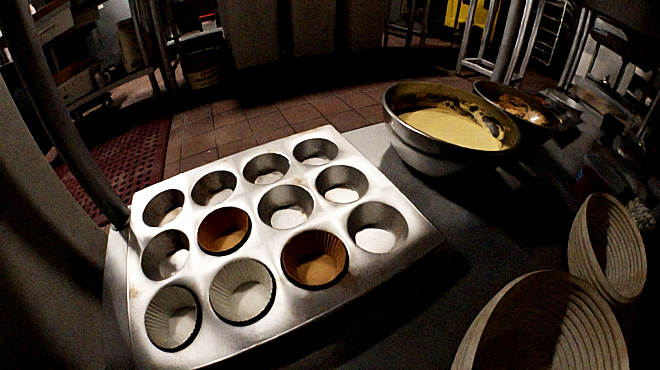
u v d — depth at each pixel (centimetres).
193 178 31.6
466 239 28.4
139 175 71.9
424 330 20.6
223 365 17.5
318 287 23.7
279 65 160.0
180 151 83.9
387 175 37.0
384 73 147.6
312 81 133.2
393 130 32.4
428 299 23.0
